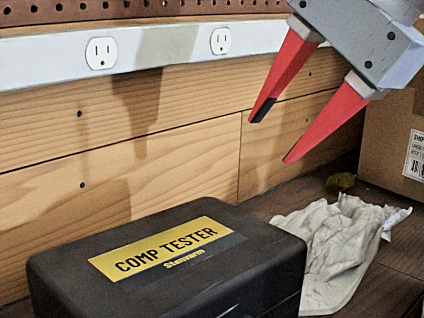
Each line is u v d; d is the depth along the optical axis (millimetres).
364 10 359
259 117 470
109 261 362
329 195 739
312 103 782
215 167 640
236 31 560
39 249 468
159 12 505
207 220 432
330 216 596
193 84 571
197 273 353
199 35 518
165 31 482
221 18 578
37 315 364
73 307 309
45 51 391
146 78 517
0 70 366
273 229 421
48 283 333
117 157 515
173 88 550
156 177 565
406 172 725
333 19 378
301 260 398
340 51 377
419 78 676
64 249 375
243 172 689
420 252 580
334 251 532
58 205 473
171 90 548
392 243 602
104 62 437
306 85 755
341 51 376
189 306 318
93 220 511
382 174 760
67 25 431
